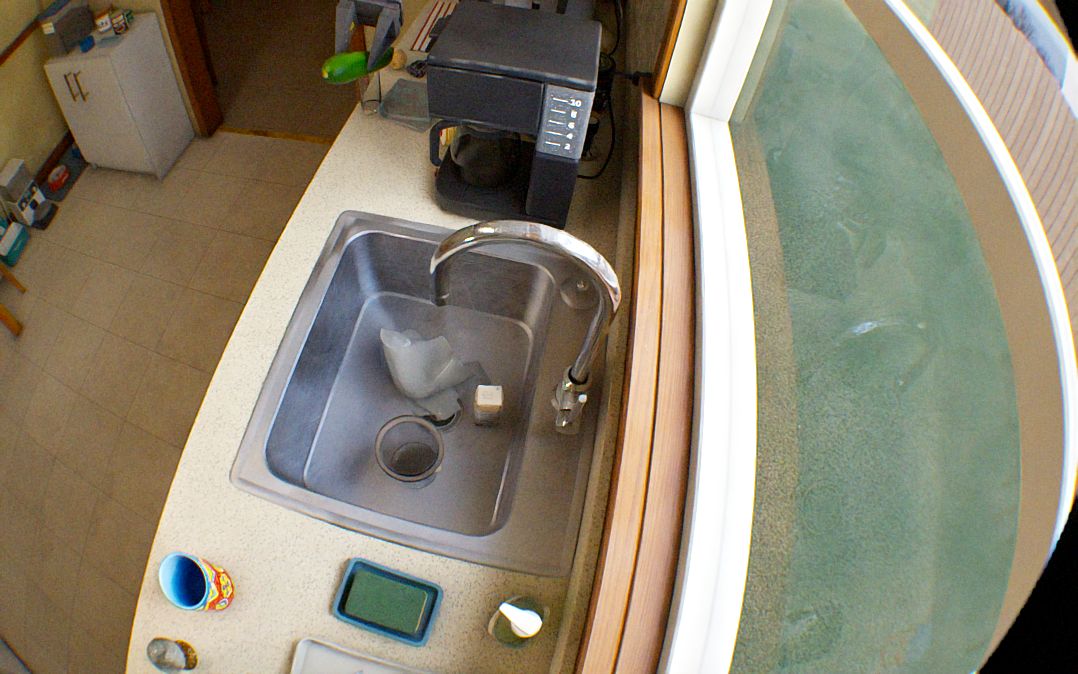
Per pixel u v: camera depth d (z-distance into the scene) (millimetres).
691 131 776
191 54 2071
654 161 760
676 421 532
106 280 1918
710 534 437
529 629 440
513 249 944
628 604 422
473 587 625
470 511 845
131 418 1586
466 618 598
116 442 1523
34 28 1772
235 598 579
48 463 1408
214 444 712
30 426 1476
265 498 671
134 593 1210
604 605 421
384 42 838
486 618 599
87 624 1069
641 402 545
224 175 2286
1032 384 102
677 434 524
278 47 2940
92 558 1241
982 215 159
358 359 998
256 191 2230
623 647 394
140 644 494
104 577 1211
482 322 1057
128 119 1910
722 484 466
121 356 1723
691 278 640
